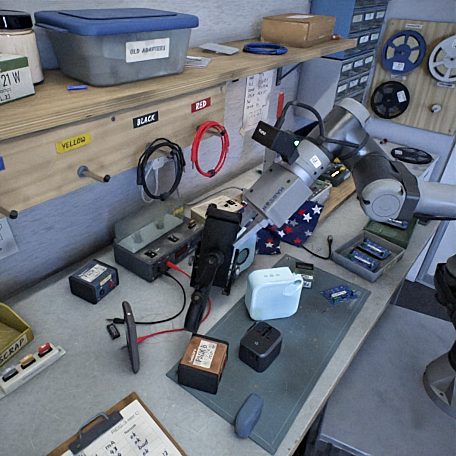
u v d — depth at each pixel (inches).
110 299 32.11
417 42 68.17
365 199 22.41
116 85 25.17
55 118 20.53
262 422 23.89
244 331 29.69
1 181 19.83
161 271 33.60
